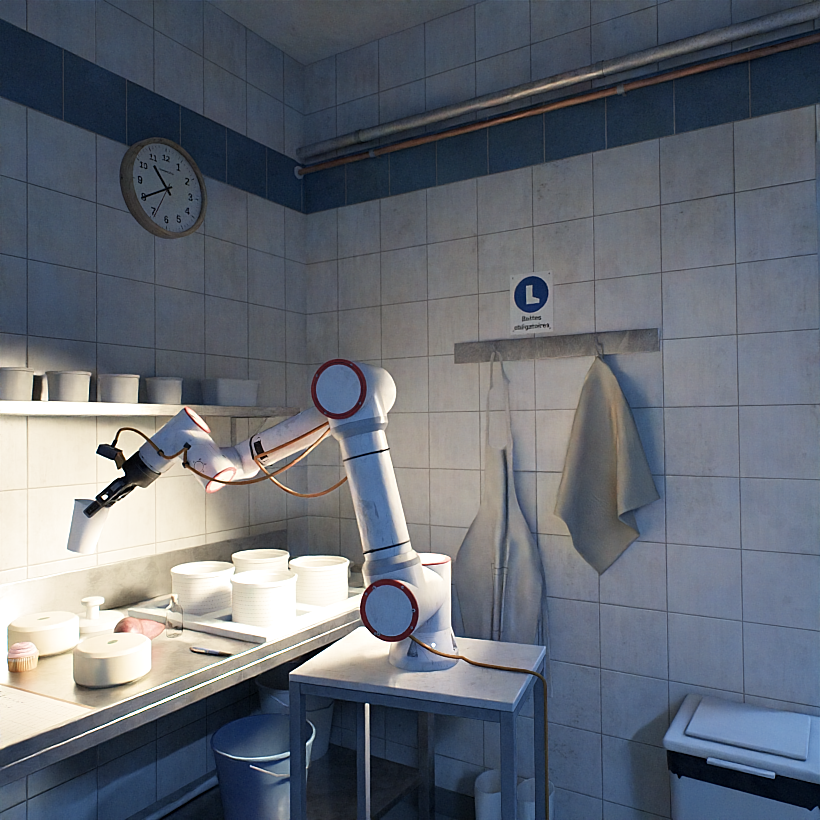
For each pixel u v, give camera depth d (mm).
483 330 2367
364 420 1325
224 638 1699
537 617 2176
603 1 2163
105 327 2013
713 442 1984
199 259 2315
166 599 2008
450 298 2436
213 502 2347
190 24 2301
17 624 1591
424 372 2488
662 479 2056
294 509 2695
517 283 2299
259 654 1537
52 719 1227
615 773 2119
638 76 2103
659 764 2052
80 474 1938
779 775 1566
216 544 2326
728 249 1968
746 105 1947
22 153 1816
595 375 2128
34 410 1606
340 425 1333
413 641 1422
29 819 1801
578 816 2178
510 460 2255
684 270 2029
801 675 1864
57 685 1401
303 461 2746
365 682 1343
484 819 1919
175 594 1726
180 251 2248
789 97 1891
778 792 1563
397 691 1315
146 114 2145
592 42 2180
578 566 2186
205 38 2355
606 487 2136
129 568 2041
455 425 2420
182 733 2220
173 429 1532
